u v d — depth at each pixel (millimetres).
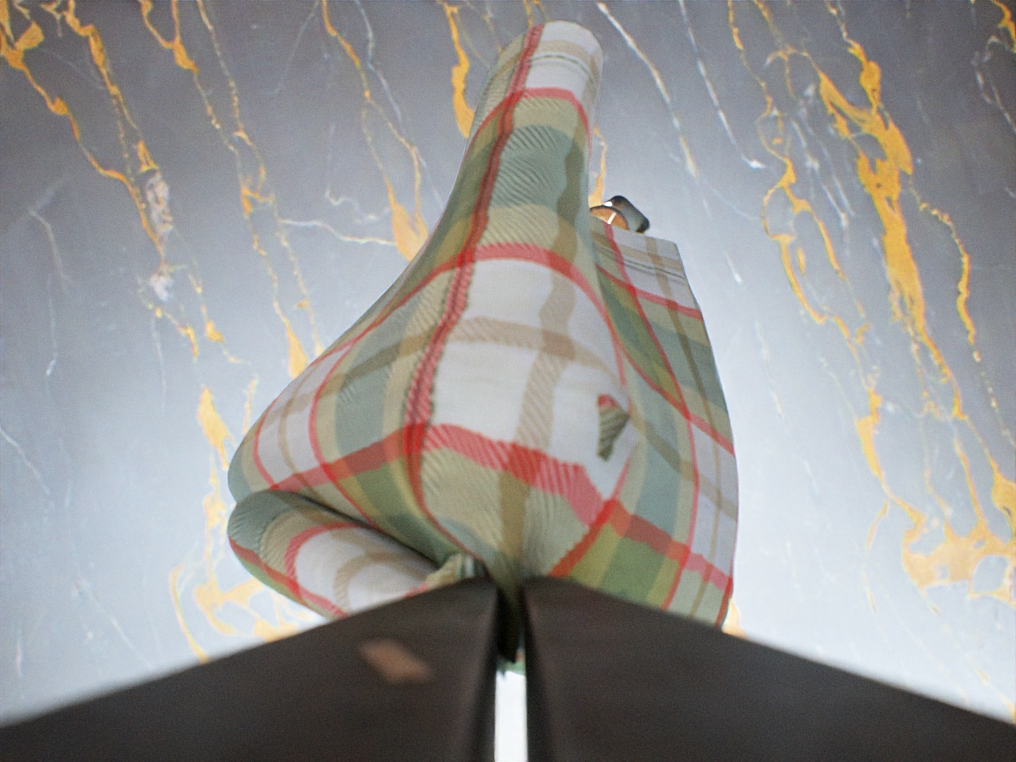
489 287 119
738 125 328
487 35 330
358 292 321
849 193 326
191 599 311
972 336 322
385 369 126
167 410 317
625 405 116
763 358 320
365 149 326
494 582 97
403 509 125
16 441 316
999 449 318
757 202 325
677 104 328
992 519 316
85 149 325
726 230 324
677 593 154
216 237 323
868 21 332
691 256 323
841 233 325
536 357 109
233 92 327
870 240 325
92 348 319
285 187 324
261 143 326
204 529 314
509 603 96
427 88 328
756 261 323
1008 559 315
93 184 324
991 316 322
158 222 323
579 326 117
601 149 327
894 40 331
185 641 310
